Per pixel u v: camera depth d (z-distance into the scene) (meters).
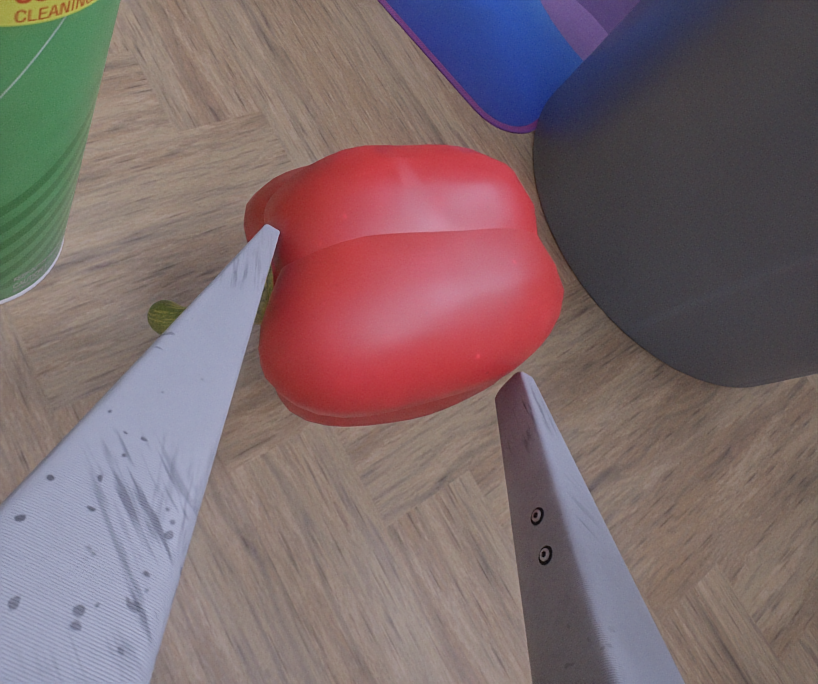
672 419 0.358
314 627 0.253
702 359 0.357
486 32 0.438
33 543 0.079
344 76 0.378
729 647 0.312
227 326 0.131
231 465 0.267
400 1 0.421
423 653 0.263
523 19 0.459
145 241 0.294
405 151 0.182
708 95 0.292
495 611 0.280
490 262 0.172
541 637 0.130
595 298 0.371
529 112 0.420
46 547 0.079
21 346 0.257
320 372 0.157
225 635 0.241
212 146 0.327
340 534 0.270
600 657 0.117
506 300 0.170
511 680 0.270
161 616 0.081
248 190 0.323
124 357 0.269
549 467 0.154
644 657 0.120
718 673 0.304
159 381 0.110
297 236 0.171
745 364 0.349
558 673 0.122
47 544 0.080
